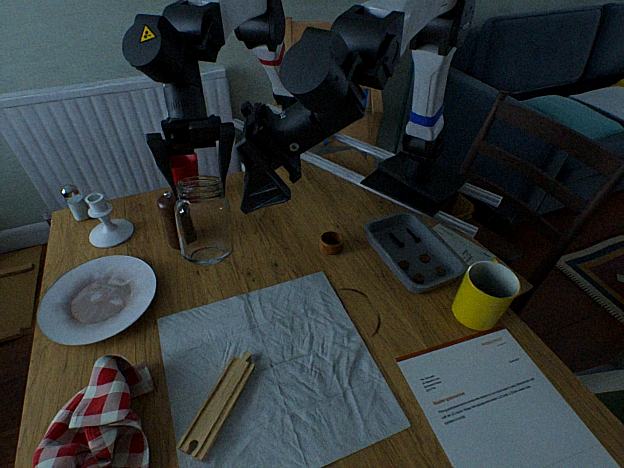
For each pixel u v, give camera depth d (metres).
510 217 1.735
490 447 0.497
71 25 1.341
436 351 0.600
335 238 0.780
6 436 1.201
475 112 1.757
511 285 0.601
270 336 0.618
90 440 0.465
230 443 0.500
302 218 0.842
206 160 1.807
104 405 0.489
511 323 0.640
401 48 0.448
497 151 1.090
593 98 1.890
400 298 0.678
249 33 0.740
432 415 0.527
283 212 0.857
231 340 0.614
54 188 1.622
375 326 0.635
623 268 1.724
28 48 1.339
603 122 1.692
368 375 0.570
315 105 0.385
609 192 0.854
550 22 1.841
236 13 0.613
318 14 1.631
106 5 1.340
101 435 0.469
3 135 1.420
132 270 0.708
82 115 1.475
